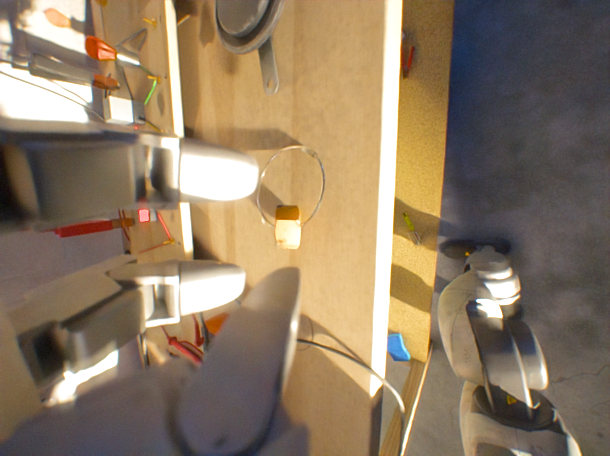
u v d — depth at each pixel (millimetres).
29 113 431
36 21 426
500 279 548
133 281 96
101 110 516
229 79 266
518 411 294
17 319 70
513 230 816
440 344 1011
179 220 313
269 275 74
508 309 818
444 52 733
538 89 730
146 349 553
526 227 795
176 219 318
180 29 308
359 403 223
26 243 442
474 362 327
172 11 275
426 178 815
